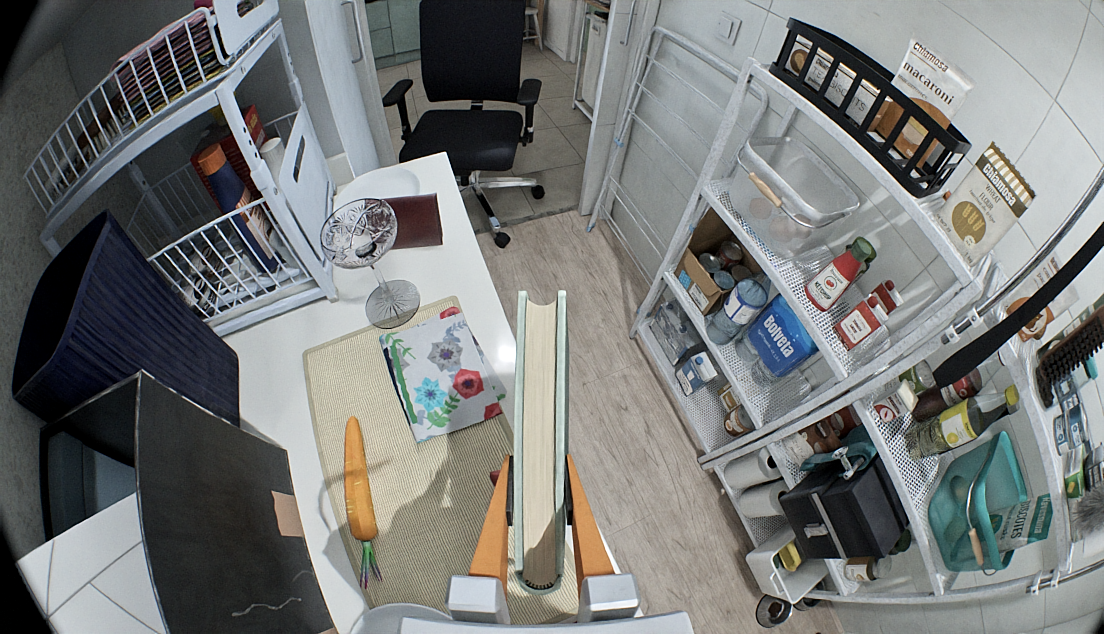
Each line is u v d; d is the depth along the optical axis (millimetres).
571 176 2089
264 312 405
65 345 79
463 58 1326
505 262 1698
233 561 162
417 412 377
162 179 324
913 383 520
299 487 322
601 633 68
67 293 135
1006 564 213
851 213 661
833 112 475
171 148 328
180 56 140
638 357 1506
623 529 1133
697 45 945
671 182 1367
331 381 398
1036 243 286
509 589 303
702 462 1287
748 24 754
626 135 1486
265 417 357
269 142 366
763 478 949
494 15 1191
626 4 1011
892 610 640
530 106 1376
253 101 383
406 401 380
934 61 328
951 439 412
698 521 1160
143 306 198
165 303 238
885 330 686
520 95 1273
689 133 1169
